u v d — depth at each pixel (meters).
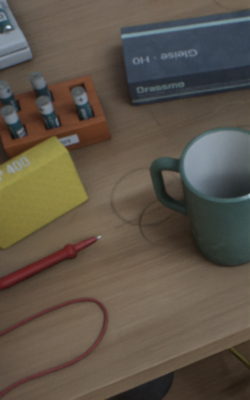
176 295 0.483
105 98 0.585
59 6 0.649
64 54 0.615
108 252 0.503
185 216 0.518
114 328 0.471
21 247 0.508
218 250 0.468
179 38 0.576
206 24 0.585
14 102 0.538
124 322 0.473
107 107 0.579
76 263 0.499
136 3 0.649
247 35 0.576
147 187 0.533
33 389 0.449
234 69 0.559
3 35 0.590
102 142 0.559
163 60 0.563
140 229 0.513
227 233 0.443
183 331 0.468
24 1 0.655
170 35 0.579
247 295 0.481
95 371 0.454
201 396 1.245
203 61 0.561
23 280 0.493
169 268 0.494
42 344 0.466
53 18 0.641
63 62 0.609
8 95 0.528
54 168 0.471
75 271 0.495
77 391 0.447
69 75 0.601
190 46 0.571
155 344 0.463
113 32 0.628
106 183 0.537
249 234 0.451
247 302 0.478
